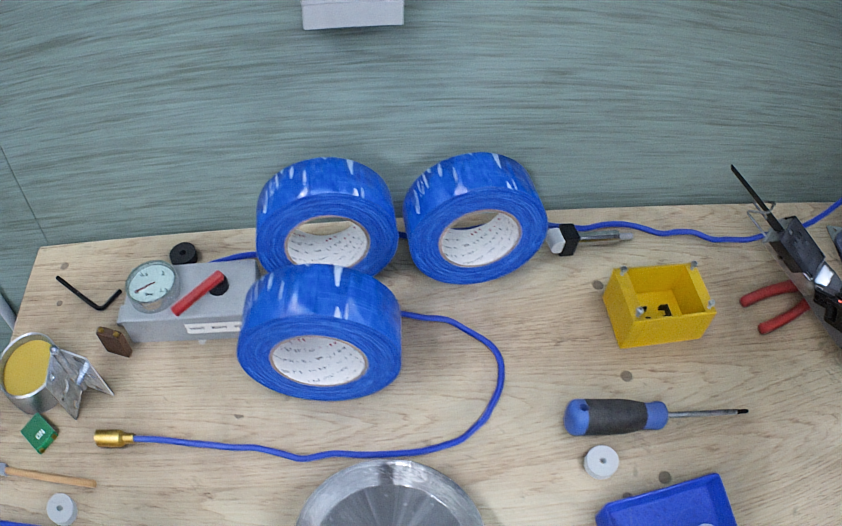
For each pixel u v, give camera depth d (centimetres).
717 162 72.2
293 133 62.7
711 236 69.7
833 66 60.3
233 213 70.4
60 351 49.1
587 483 51.0
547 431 54.4
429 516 47.8
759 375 58.1
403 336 60.7
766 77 61.7
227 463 51.1
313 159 56.5
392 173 68.7
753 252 69.8
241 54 54.4
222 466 50.9
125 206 67.0
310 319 45.6
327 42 54.8
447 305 63.3
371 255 60.9
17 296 76.6
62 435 51.2
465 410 55.6
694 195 76.7
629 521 48.2
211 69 55.1
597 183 73.3
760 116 66.5
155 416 53.6
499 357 58.8
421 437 53.8
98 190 64.4
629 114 65.2
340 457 52.2
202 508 48.1
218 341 59.4
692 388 57.3
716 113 65.8
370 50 56.1
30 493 46.7
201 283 56.7
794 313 61.9
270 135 62.4
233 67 55.4
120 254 66.3
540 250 68.6
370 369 51.4
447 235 64.2
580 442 53.6
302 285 47.0
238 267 60.5
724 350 60.2
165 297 55.9
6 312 76.0
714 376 58.2
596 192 74.5
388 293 50.8
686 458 52.3
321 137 63.6
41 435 49.8
